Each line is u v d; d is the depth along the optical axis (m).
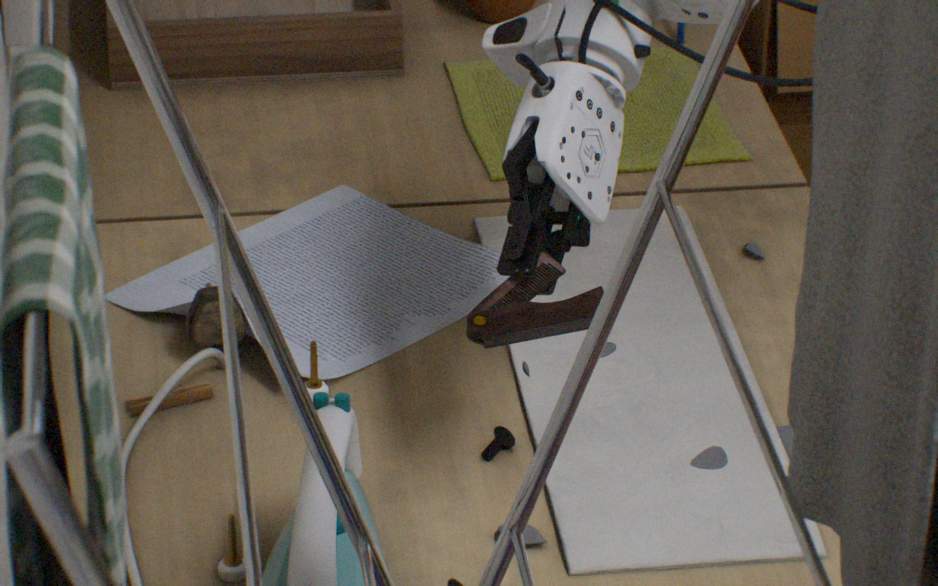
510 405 2.225
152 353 2.290
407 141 2.639
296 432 2.186
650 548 2.041
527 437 2.184
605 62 2.111
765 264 2.434
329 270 2.414
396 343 2.307
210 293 2.258
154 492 2.110
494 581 1.694
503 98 2.718
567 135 2.066
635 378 2.251
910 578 1.315
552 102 2.072
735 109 2.708
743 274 2.418
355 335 2.318
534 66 2.070
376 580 1.682
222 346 2.279
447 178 2.572
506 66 2.179
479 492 2.115
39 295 0.980
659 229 2.473
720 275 2.416
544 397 2.224
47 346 1.204
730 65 2.797
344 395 1.961
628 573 2.024
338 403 1.958
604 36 2.103
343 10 2.887
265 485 2.120
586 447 2.160
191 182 1.531
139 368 2.269
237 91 2.731
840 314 1.401
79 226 1.061
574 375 1.629
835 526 1.459
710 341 2.302
